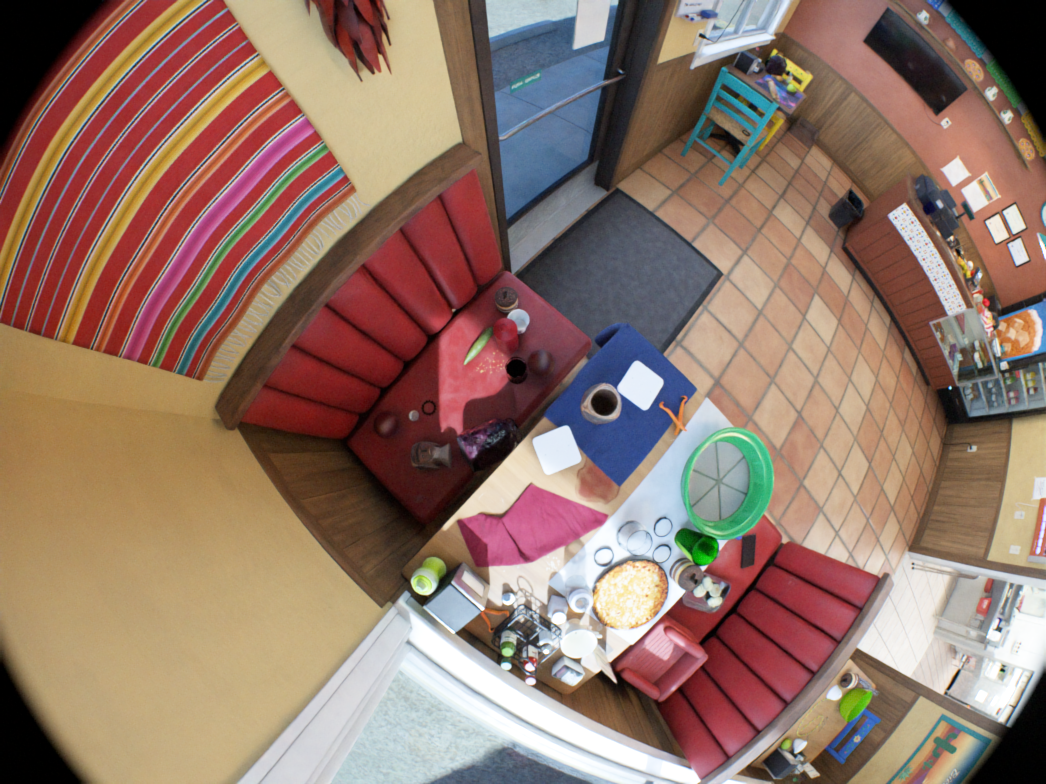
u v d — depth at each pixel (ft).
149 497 1.093
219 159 0.941
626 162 5.459
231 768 0.398
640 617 2.789
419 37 1.204
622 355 3.105
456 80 1.721
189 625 0.829
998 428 2.867
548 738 2.100
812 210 6.101
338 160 1.663
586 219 5.915
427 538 4.104
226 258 1.453
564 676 2.545
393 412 4.028
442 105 1.885
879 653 4.524
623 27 2.311
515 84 2.501
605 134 4.580
